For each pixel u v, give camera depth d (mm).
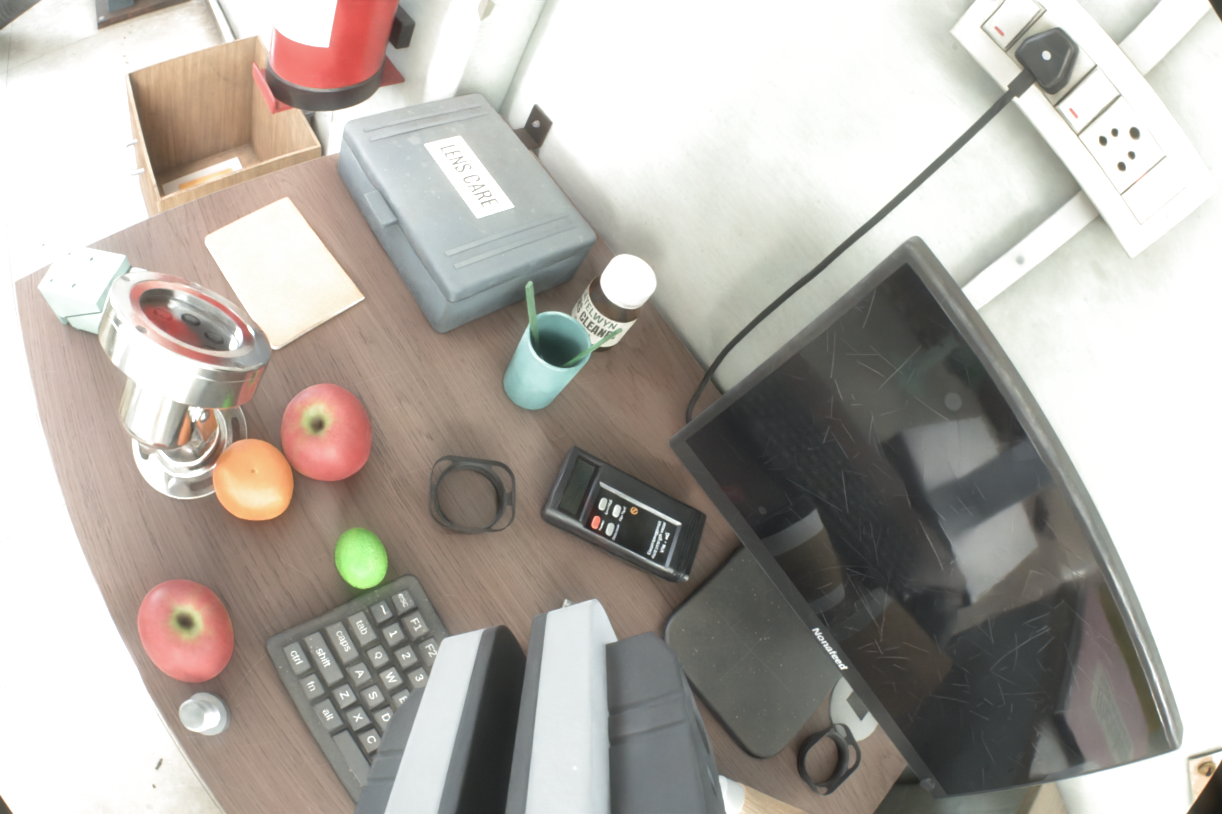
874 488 349
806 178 486
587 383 584
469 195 541
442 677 58
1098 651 266
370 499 457
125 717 781
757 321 537
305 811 330
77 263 370
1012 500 287
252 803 316
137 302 301
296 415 404
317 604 405
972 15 294
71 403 376
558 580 488
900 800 615
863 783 499
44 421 358
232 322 371
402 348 525
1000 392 273
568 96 640
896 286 294
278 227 518
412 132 550
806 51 430
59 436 361
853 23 390
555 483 507
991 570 309
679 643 490
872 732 530
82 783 670
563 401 565
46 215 1084
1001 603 310
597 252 663
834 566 393
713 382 665
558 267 578
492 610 457
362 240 555
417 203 515
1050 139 294
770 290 563
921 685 374
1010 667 317
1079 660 277
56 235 1082
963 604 330
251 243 500
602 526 498
